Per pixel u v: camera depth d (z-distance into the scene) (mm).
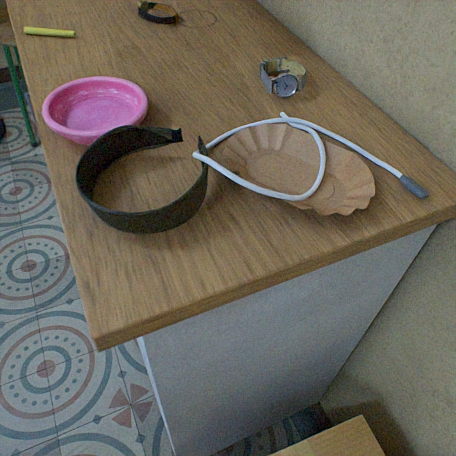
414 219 435
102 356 1240
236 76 605
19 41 645
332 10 602
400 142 519
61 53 626
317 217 430
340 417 1010
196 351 495
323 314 592
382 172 481
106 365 1223
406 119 533
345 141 508
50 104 495
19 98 1676
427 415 681
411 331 654
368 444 675
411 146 515
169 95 565
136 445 1088
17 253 1469
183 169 469
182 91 573
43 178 1720
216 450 981
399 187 465
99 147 439
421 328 630
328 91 589
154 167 470
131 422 1124
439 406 645
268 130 498
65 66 603
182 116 535
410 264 609
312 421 1146
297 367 744
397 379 731
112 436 1100
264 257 394
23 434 1094
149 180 456
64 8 728
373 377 806
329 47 633
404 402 732
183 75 600
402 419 755
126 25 696
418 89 502
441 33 451
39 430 1102
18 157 1798
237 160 472
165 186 450
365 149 507
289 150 494
